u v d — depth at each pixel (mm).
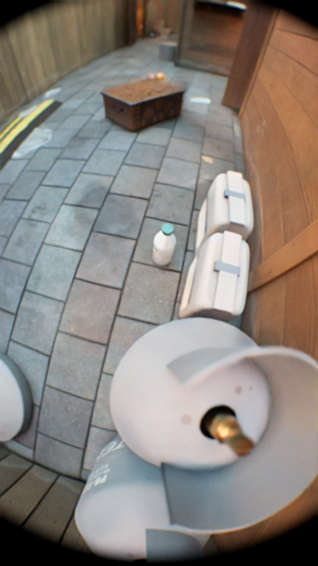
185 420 204
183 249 821
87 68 1645
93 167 955
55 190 896
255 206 821
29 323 683
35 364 633
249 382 227
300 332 386
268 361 207
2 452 430
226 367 235
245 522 80
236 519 88
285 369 187
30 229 816
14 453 482
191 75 1588
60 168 950
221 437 162
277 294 531
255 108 900
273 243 613
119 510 181
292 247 478
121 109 966
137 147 1024
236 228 555
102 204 879
